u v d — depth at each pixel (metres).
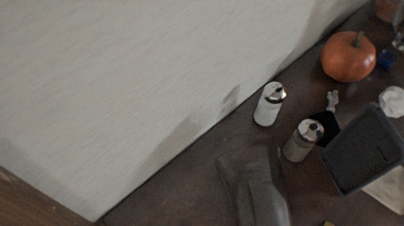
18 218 0.231
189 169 0.429
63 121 0.218
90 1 0.166
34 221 0.252
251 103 0.494
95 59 0.199
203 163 0.435
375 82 0.526
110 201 0.385
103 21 0.182
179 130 0.388
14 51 0.152
